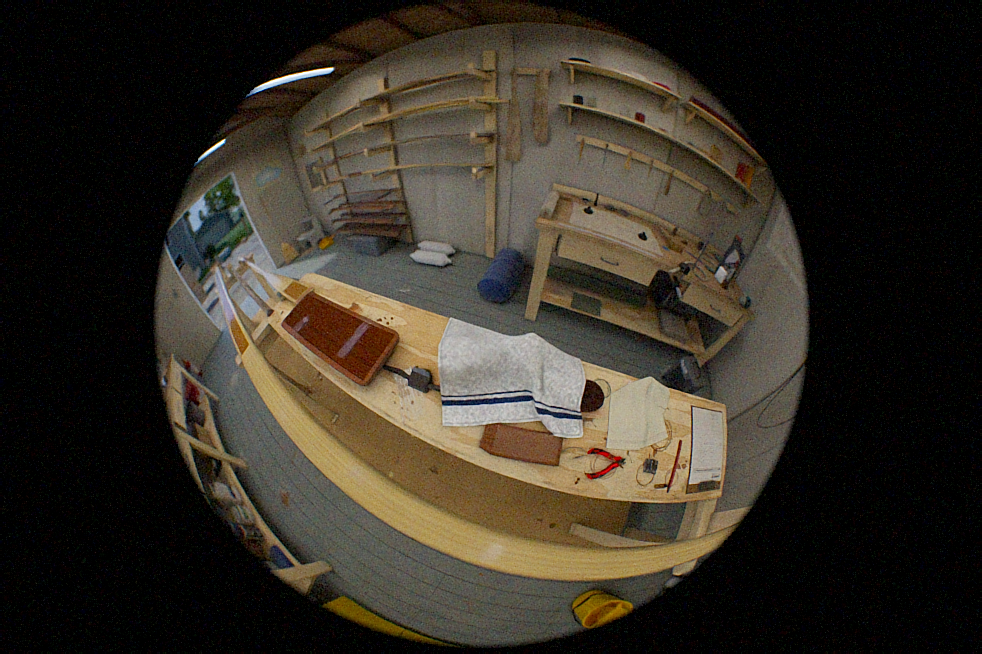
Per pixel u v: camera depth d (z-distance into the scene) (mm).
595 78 625
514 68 756
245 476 700
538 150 1289
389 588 470
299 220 2689
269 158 1500
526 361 515
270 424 1092
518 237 2001
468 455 465
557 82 772
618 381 570
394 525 209
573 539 727
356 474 256
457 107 1164
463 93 1044
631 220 1235
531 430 488
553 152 1256
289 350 1571
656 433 445
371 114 1307
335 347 591
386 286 2070
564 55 545
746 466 373
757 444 368
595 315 1483
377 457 1083
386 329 634
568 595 427
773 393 383
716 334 1295
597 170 1217
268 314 774
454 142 1447
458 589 531
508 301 1893
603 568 137
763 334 621
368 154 1408
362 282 2136
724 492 443
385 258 2405
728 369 1008
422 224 2314
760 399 511
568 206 1280
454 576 602
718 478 267
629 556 138
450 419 522
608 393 549
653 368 1409
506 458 459
